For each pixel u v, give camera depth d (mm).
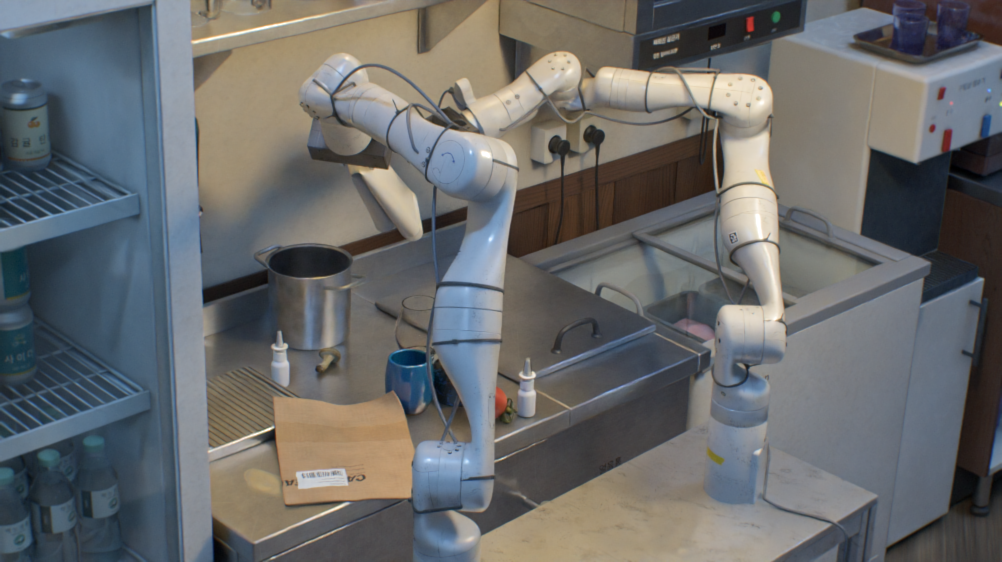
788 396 3597
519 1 3531
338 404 3080
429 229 3649
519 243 3853
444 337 2451
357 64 2678
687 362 3275
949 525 4439
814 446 3725
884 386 3834
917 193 4101
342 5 3050
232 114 3227
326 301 3222
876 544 4038
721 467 2948
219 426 2992
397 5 3106
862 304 3669
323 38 3309
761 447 2945
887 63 3835
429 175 2486
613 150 3956
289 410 2992
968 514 4488
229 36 2891
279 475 2866
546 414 3072
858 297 3649
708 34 3472
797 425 3654
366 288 3499
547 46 3506
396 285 3516
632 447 3325
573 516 2918
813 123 3998
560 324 3353
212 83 3175
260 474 2866
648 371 3225
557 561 2800
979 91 3897
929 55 3811
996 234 4183
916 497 4303
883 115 3852
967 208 4223
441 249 3628
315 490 2817
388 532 2886
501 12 3578
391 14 3399
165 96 2421
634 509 2943
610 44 3378
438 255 3628
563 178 3772
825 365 3651
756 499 2980
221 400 3033
